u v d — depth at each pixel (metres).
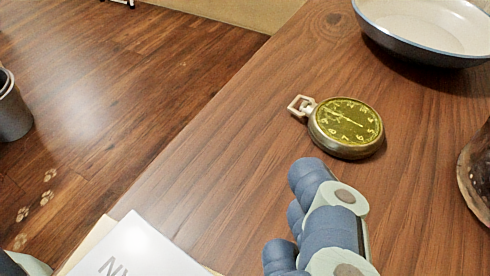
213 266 0.136
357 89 0.223
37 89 1.467
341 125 0.183
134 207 0.157
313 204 0.062
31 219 0.970
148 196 0.161
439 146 0.185
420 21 0.292
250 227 0.149
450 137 0.190
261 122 0.200
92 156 1.165
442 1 0.286
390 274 0.132
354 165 0.175
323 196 0.059
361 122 0.184
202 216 0.153
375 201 0.159
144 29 1.864
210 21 1.923
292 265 0.081
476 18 0.261
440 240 0.142
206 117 0.203
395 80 0.231
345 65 0.245
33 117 1.323
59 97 1.418
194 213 0.155
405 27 0.281
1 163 1.135
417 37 0.268
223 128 0.196
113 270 0.128
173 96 1.412
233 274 0.134
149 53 1.670
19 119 1.192
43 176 1.096
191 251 0.141
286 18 1.661
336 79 0.232
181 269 0.129
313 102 0.200
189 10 1.993
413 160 0.177
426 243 0.141
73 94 1.432
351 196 0.061
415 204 0.157
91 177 1.096
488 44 0.238
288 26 0.290
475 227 0.146
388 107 0.210
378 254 0.139
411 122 0.200
